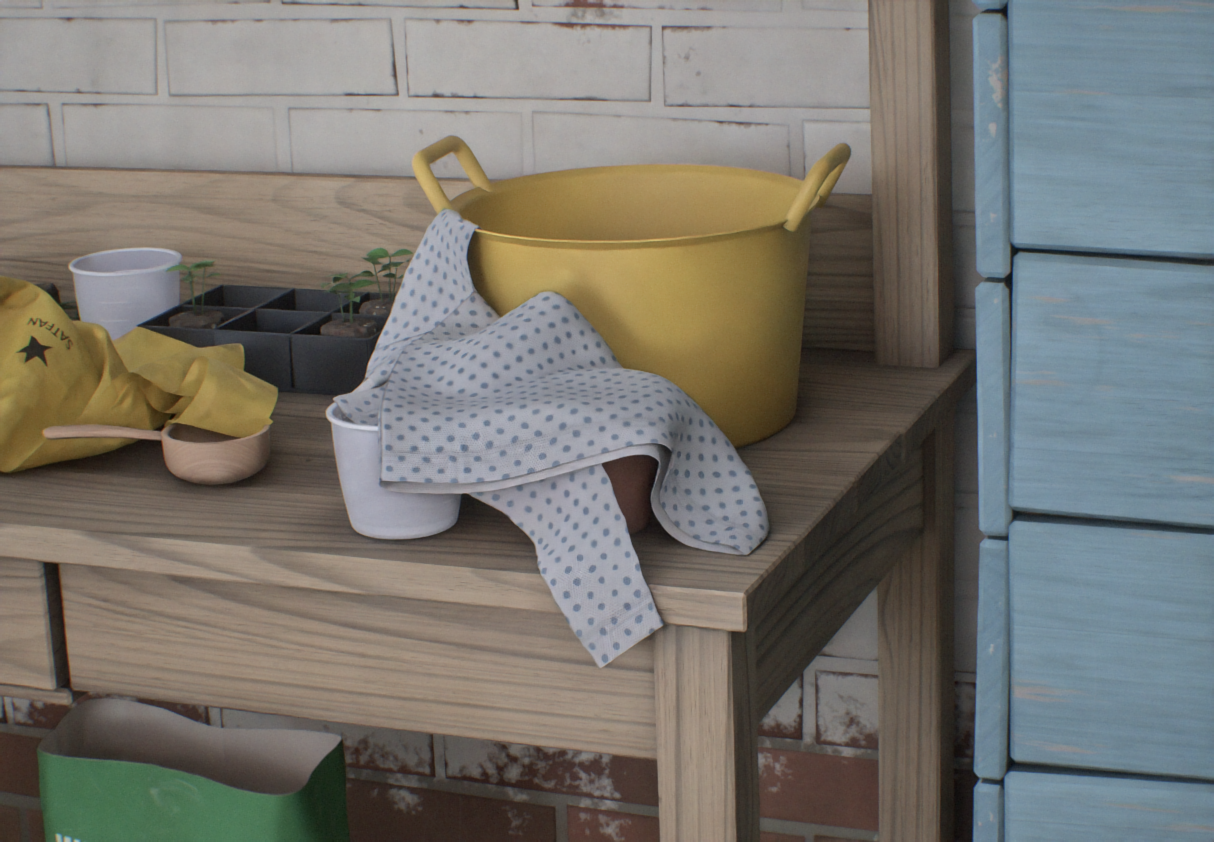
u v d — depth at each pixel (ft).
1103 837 4.411
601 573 5.546
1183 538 4.227
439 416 5.710
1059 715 4.385
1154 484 4.223
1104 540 4.271
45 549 6.009
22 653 6.233
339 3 7.598
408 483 5.649
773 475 6.156
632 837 7.988
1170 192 4.090
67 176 7.815
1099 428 4.230
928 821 7.302
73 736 7.326
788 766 7.748
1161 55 4.040
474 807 8.146
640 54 7.329
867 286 7.058
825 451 6.304
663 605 5.510
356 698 5.981
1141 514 4.243
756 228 6.154
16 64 8.019
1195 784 4.344
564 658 5.772
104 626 6.170
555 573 5.579
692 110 7.329
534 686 5.816
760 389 6.336
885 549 6.756
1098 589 4.298
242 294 7.434
